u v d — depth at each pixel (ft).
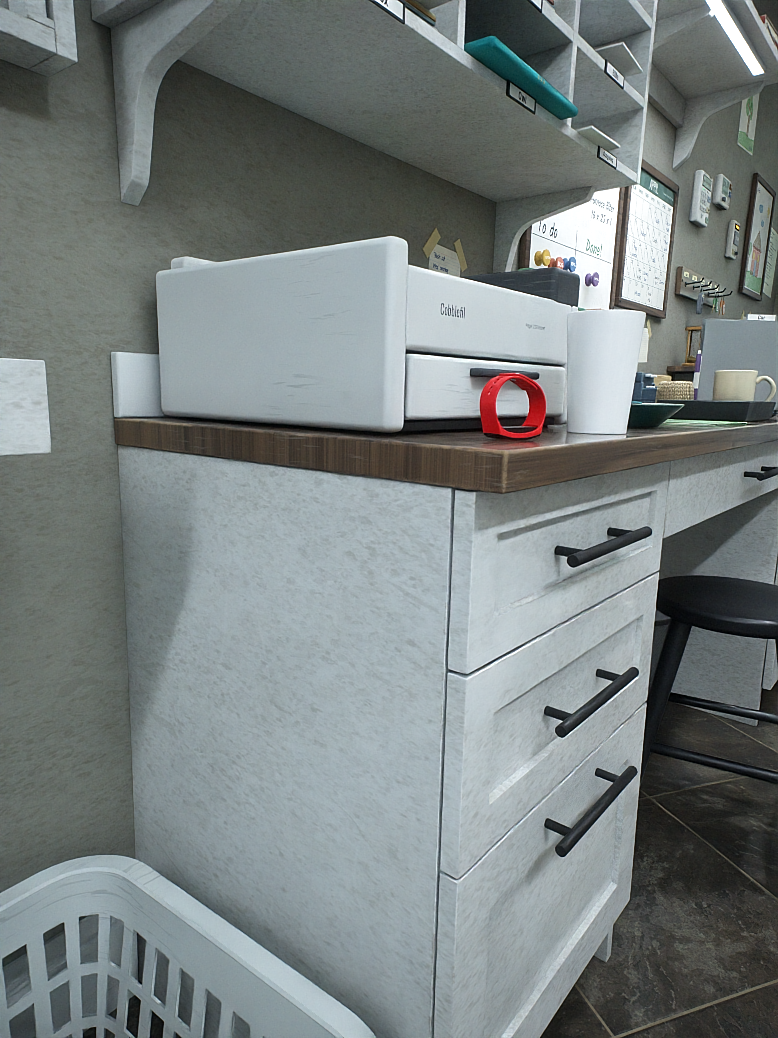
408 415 2.054
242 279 2.309
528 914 2.394
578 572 2.348
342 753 2.130
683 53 5.816
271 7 2.313
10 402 1.706
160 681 2.735
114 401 2.658
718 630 3.780
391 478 1.853
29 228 2.368
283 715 2.286
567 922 2.705
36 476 2.490
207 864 2.685
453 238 4.230
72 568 2.637
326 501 2.035
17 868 2.640
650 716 4.064
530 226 4.809
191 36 2.291
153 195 2.694
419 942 2.025
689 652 5.952
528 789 2.198
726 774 4.966
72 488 2.596
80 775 2.783
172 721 2.717
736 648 5.713
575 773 2.499
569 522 2.236
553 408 2.729
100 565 2.723
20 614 2.513
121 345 2.670
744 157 8.629
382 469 1.867
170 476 2.515
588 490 2.255
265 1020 2.059
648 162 6.375
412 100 2.995
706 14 5.122
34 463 2.478
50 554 2.566
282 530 2.173
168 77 2.684
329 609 2.085
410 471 1.808
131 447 2.650
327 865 2.241
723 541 5.666
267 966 2.100
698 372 5.258
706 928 3.541
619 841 3.032
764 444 4.212
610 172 3.892
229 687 2.454
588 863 2.810
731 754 5.245
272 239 3.163
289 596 2.192
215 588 2.432
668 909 3.657
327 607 2.090
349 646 2.052
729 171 8.253
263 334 2.278
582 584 2.322
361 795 2.101
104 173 2.539
